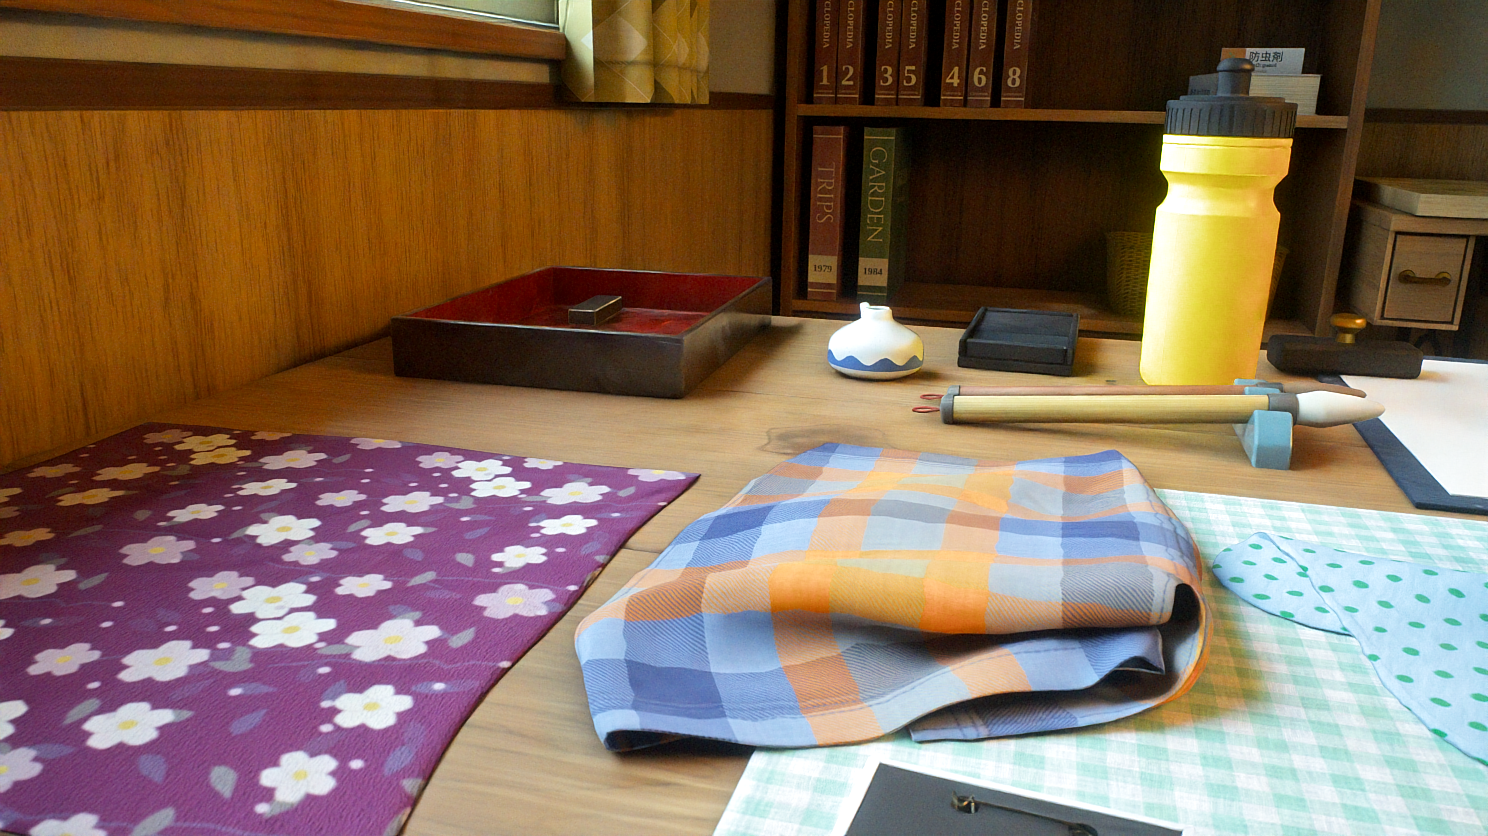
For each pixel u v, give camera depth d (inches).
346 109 30.24
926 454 21.42
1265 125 24.34
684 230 58.58
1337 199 65.21
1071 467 19.92
